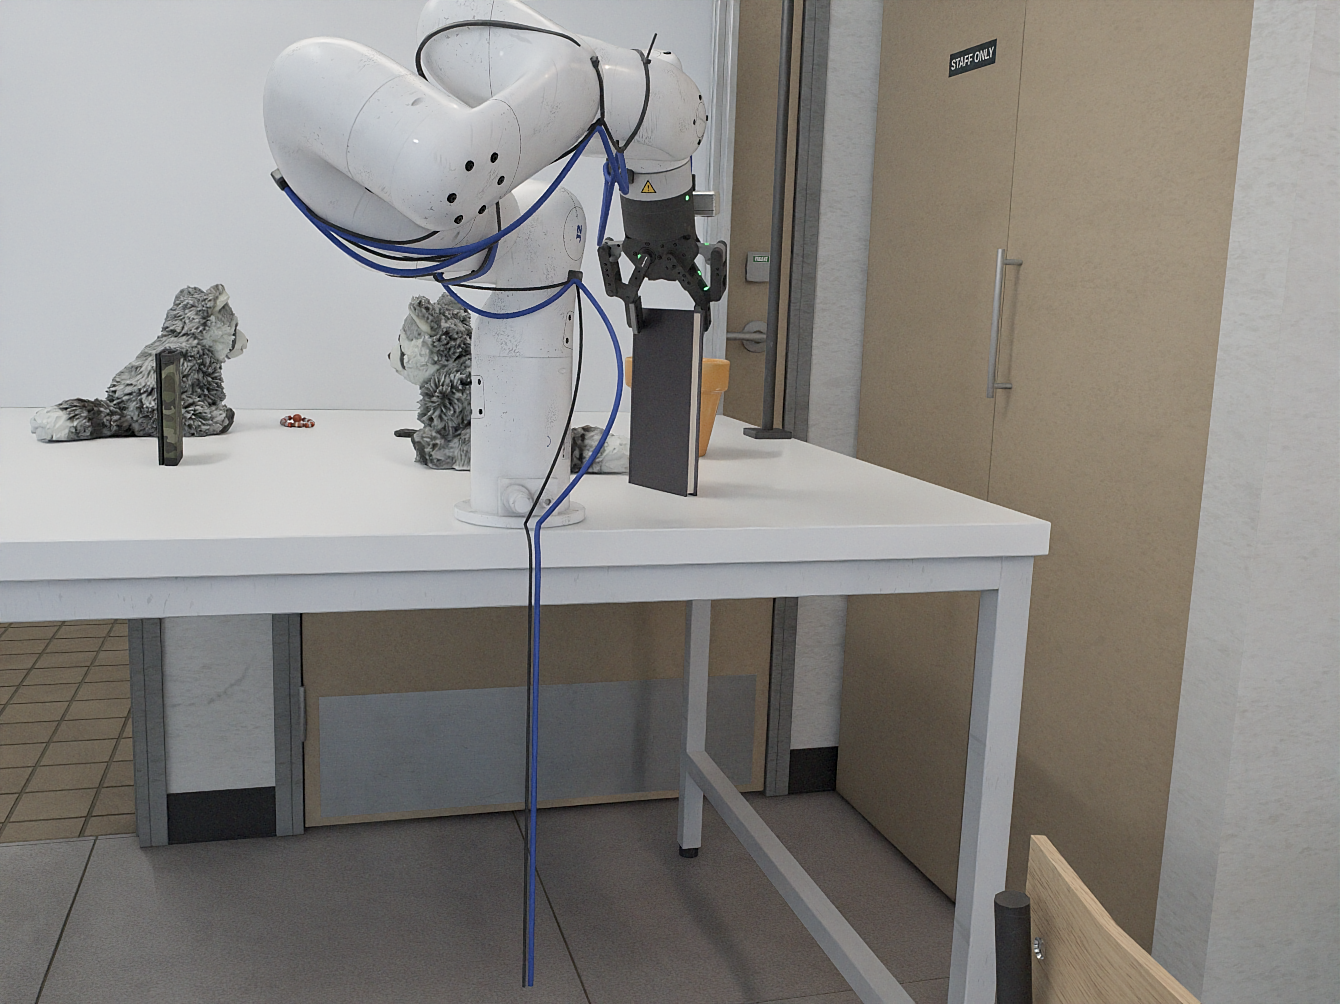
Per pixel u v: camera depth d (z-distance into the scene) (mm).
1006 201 2057
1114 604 1797
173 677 2359
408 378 1511
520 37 872
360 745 2475
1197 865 1585
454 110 822
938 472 2291
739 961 2053
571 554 1143
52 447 1566
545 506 1123
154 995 1894
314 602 1099
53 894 2191
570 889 2281
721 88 2191
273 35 2022
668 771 2669
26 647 3633
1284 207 1429
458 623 2489
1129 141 1749
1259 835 1560
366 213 920
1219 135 1576
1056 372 1928
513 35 874
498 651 2521
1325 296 1448
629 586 1174
